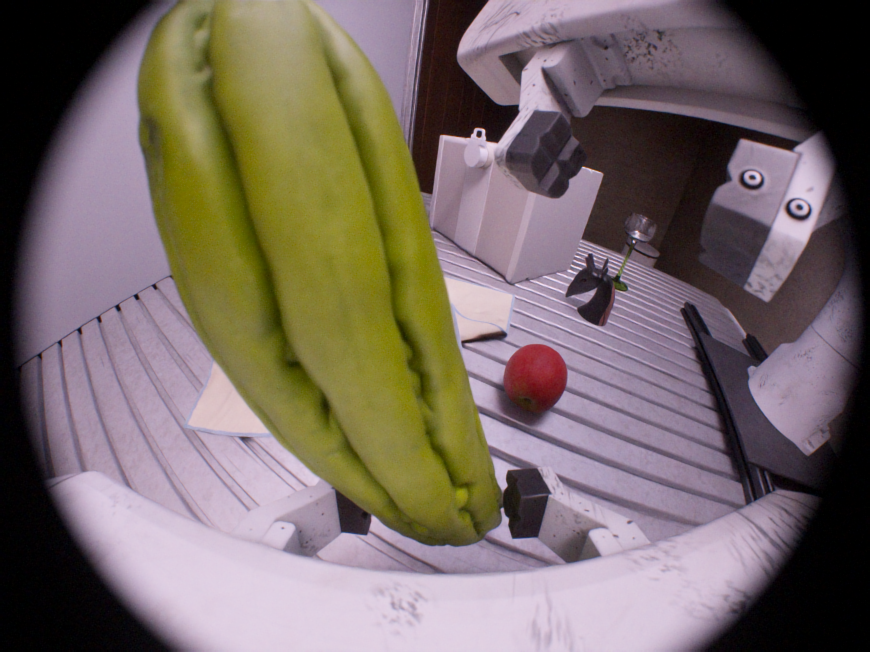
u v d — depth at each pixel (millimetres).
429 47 839
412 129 864
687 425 274
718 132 1686
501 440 254
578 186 438
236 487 185
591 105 66
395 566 156
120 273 304
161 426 194
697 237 1977
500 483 218
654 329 450
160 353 263
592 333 413
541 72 59
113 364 239
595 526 51
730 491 194
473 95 1333
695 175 2171
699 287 1781
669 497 200
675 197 2550
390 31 583
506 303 446
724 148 1583
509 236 469
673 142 2245
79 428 153
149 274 358
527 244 455
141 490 142
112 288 297
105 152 214
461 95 1224
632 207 2904
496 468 230
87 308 261
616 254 764
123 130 224
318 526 59
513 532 67
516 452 244
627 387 324
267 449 211
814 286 643
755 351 410
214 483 173
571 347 380
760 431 221
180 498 153
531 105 59
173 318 315
